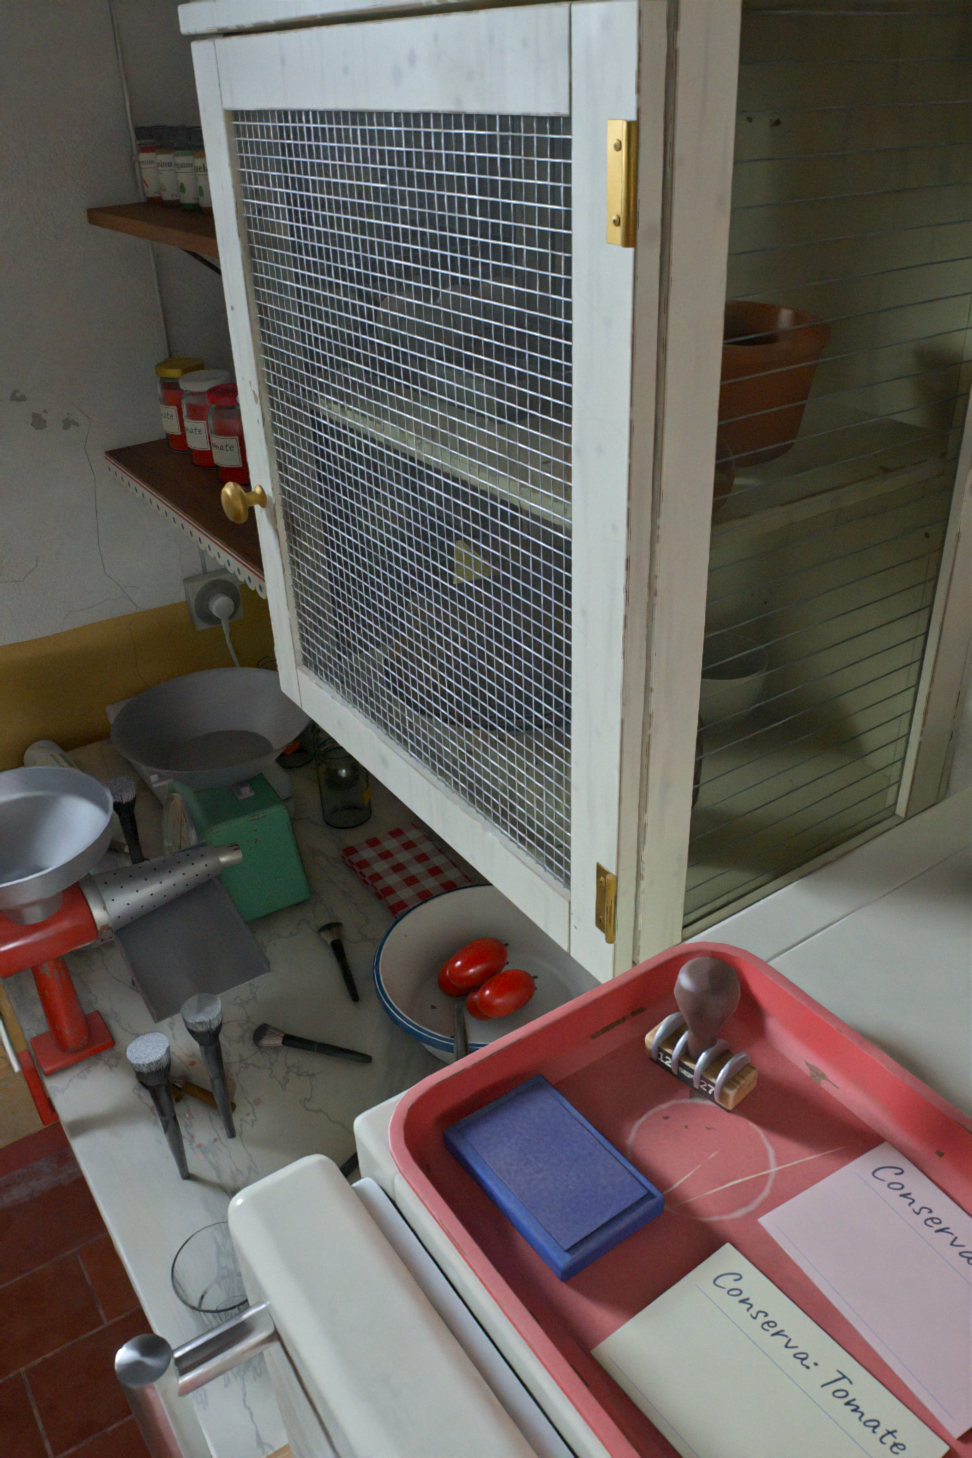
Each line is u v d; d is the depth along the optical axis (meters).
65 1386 1.781
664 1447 0.361
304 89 0.667
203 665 1.922
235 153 0.787
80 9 1.409
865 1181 0.444
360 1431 0.380
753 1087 0.481
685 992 0.460
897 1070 0.466
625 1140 0.468
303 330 0.786
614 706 0.602
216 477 1.507
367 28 0.590
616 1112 0.481
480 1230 0.433
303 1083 1.214
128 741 1.356
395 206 0.635
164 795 1.634
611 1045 0.512
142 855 1.450
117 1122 1.176
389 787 0.906
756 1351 0.387
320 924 1.435
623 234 0.473
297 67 0.665
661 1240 0.427
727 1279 0.411
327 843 1.580
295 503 0.898
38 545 1.679
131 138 1.505
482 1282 0.396
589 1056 0.507
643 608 0.574
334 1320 0.413
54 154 1.467
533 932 1.352
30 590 1.701
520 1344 0.399
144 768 1.695
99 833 1.091
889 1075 0.467
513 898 0.780
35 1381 1.789
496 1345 0.418
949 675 0.768
